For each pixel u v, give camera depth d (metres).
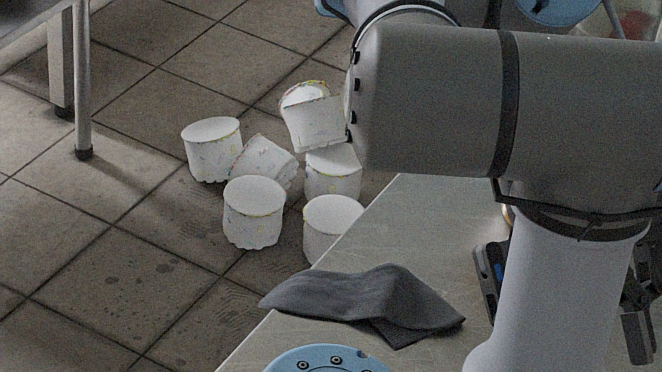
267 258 2.567
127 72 3.016
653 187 0.681
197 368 2.325
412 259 1.217
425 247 1.232
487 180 1.321
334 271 1.191
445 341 1.138
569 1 0.833
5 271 2.469
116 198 2.665
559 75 0.652
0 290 2.429
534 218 0.694
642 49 0.668
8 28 2.337
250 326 2.418
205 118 2.906
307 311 1.146
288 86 3.034
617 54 0.662
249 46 3.149
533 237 0.705
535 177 0.674
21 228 2.567
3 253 2.507
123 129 2.847
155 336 2.375
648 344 0.945
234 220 2.542
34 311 2.395
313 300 1.157
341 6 0.854
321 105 2.656
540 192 0.685
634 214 0.680
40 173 2.704
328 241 2.506
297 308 1.148
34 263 2.494
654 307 1.197
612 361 1.138
